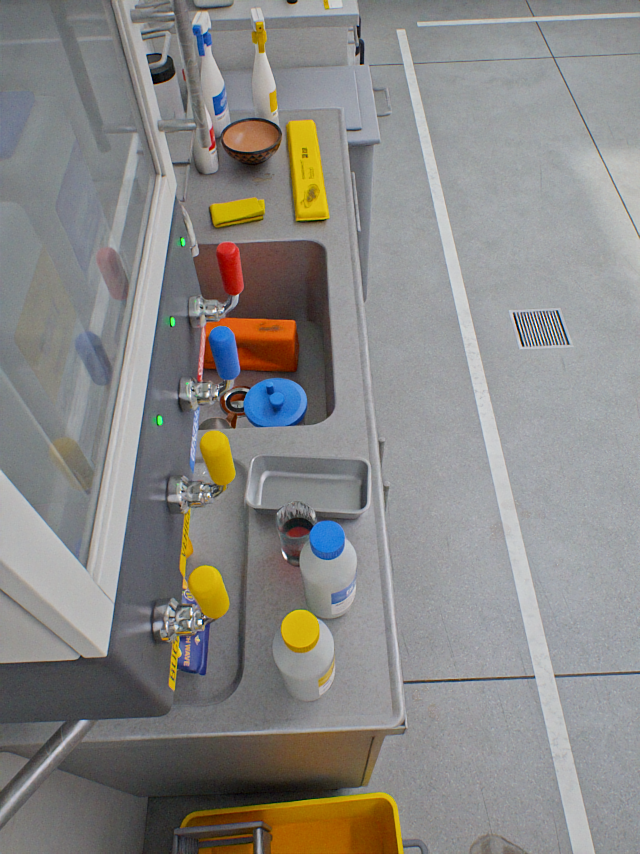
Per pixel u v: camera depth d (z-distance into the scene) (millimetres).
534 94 3362
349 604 911
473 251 2689
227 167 1555
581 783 1585
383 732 864
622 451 2121
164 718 858
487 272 2616
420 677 1736
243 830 1197
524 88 3397
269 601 945
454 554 1932
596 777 1592
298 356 1534
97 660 390
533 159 3041
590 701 1691
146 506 482
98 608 372
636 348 2369
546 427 2182
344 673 885
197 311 669
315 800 1279
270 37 1972
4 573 273
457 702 1698
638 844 1512
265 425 1209
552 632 1794
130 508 447
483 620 1818
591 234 2731
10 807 527
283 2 1979
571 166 3003
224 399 1472
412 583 1884
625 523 1975
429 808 1564
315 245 1406
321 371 1503
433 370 2334
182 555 593
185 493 548
